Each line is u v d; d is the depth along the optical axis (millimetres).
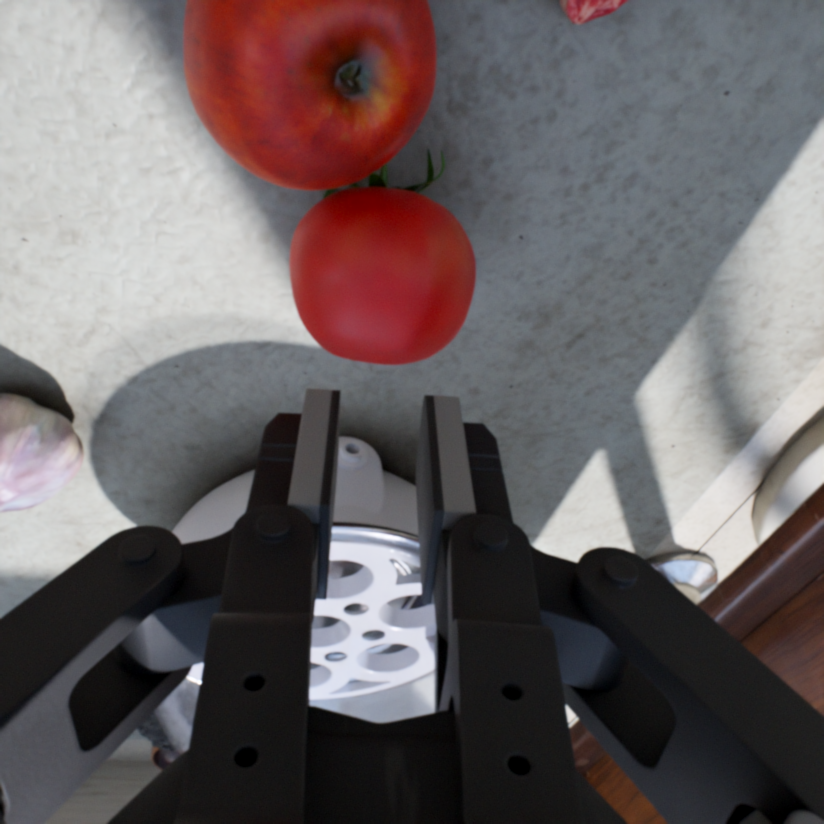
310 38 172
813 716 94
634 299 313
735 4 233
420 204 222
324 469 129
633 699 117
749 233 294
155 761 553
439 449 136
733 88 252
